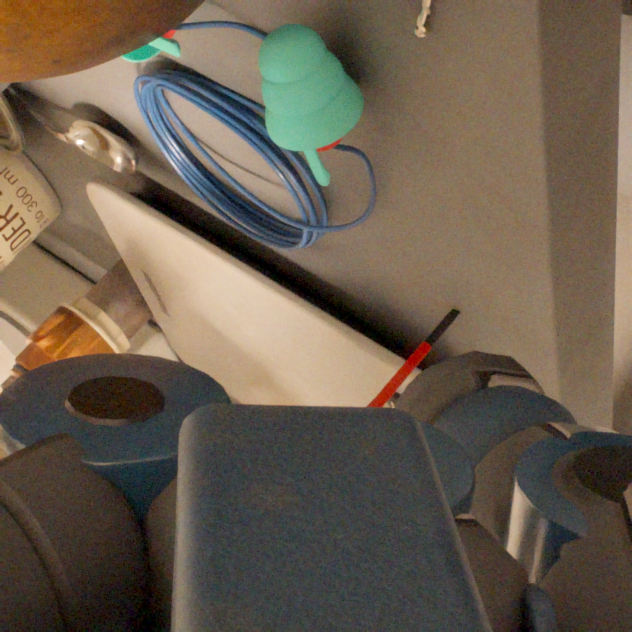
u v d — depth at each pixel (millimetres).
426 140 351
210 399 117
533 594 99
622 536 122
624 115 1195
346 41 341
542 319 385
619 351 1243
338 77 337
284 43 328
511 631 98
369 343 466
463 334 436
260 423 65
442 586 53
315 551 54
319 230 423
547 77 294
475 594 53
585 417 458
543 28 280
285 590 52
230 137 448
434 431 116
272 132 347
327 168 411
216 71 414
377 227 418
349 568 53
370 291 466
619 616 110
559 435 143
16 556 95
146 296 631
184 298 585
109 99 505
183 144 483
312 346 505
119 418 111
